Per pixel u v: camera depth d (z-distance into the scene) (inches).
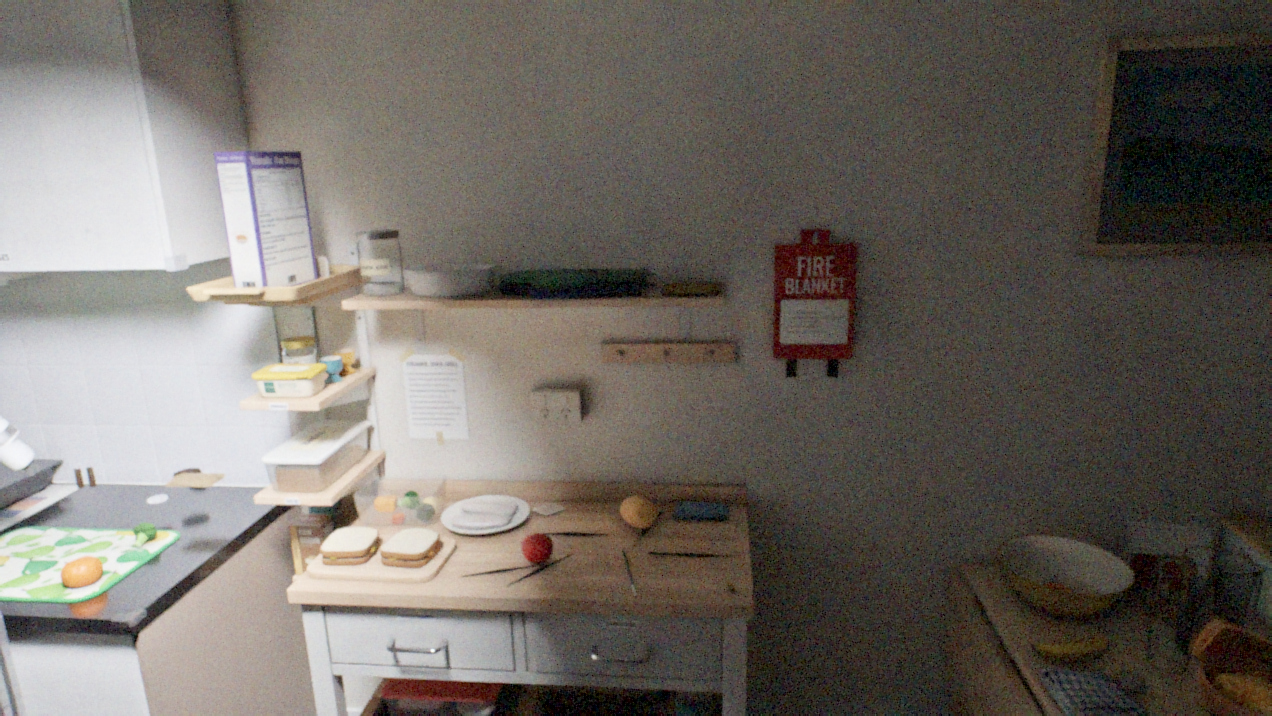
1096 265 65.29
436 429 75.44
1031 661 57.95
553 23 65.23
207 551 65.73
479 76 66.94
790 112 64.93
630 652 59.97
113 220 60.37
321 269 67.88
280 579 75.44
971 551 72.70
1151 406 67.65
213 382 76.58
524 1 65.05
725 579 60.50
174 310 75.13
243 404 64.62
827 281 66.63
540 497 75.32
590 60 65.63
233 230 59.32
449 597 59.51
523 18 65.39
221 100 66.56
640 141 66.82
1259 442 67.41
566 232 69.45
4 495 74.12
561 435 74.30
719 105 65.40
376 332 73.75
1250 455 67.76
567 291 63.10
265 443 77.64
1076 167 63.59
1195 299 65.10
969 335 67.84
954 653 71.30
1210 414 67.28
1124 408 67.94
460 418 74.89
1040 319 66.86
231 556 67.89
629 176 67.64
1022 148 63.68
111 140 58.80
